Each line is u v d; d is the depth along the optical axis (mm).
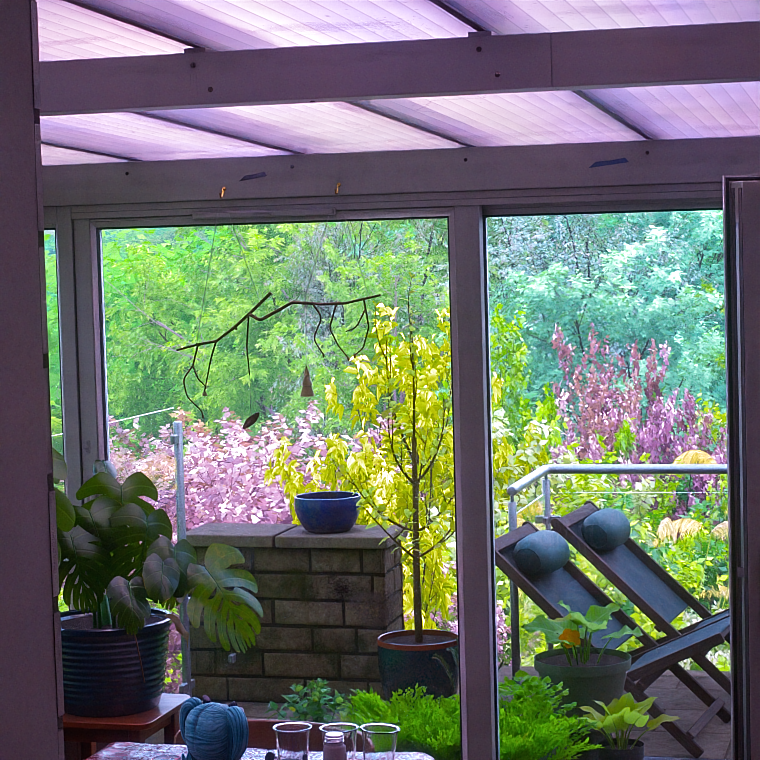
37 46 1201
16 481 1169
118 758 4304
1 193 1153
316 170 5540
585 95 4253
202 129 4843
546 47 3212
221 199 5622
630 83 3182
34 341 1195
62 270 5775
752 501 4799
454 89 3256
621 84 3194
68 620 5611
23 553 1177
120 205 5714
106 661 5364
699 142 5258
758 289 4774
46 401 1212
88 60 3422
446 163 5442
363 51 3293
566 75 3206
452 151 5435
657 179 5293
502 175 5403
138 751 4361
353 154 5509
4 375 1155
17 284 1173
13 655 1162
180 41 3317
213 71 3364
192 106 3409
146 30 3184
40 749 1196
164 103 3391
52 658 1214
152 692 5454
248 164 5591
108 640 5352
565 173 5357
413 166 5467
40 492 1201
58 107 3442
